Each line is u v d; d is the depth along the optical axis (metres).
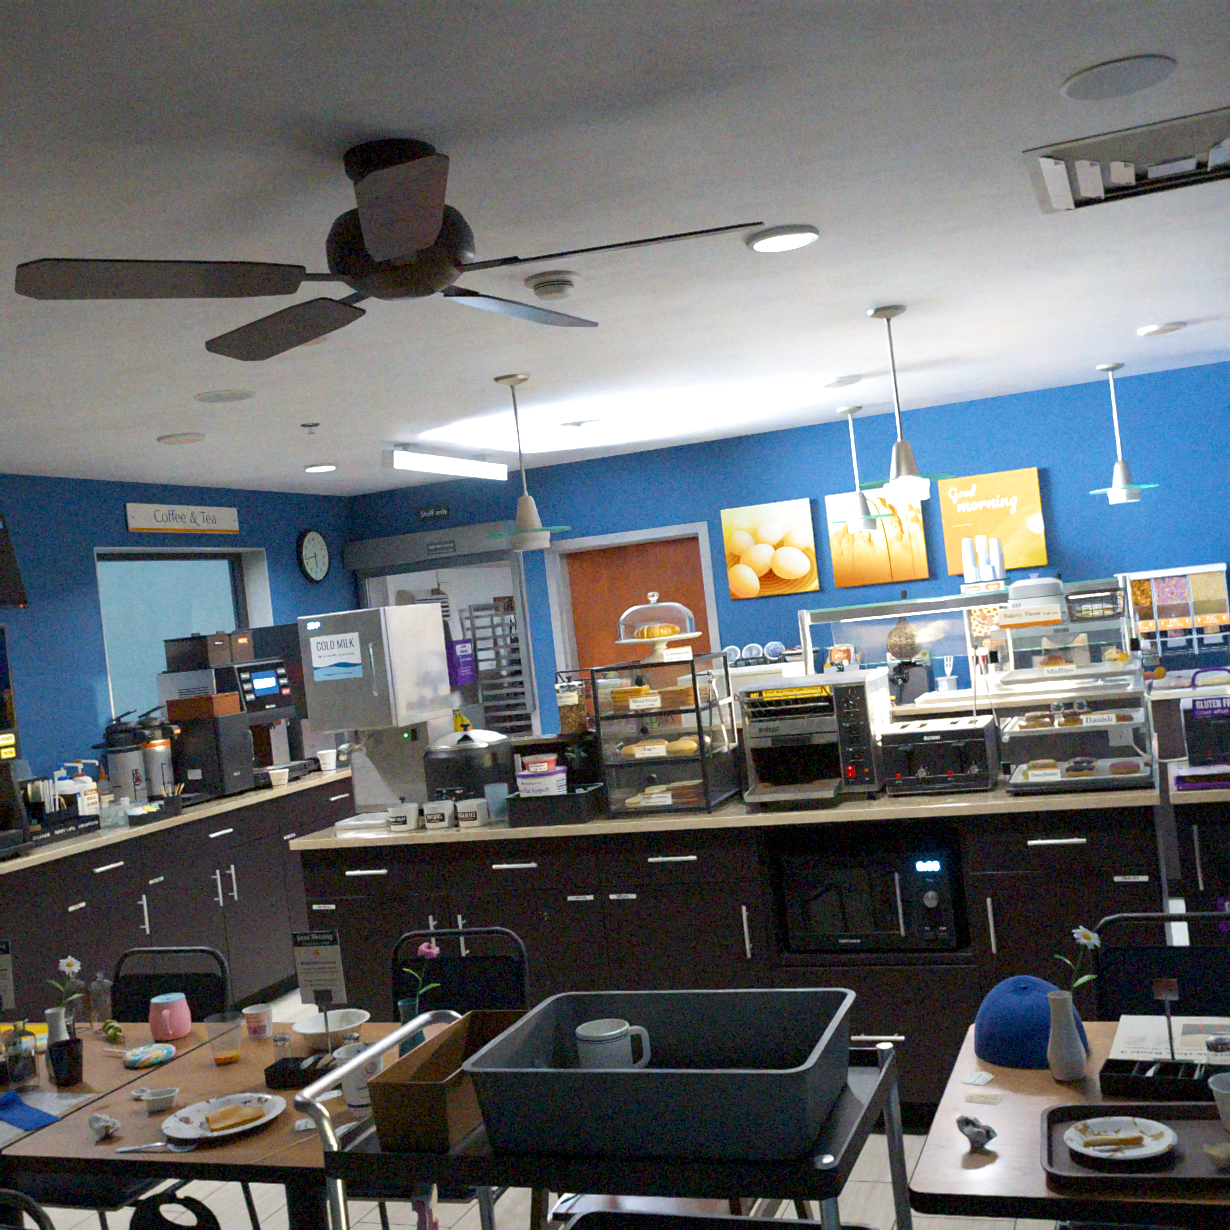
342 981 2.779
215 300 3.518
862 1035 4.068
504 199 2.949
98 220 2.787
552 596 8.190
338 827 4.854
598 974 4.368
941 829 4.366
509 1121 1.948
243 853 6.235
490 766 4.747
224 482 7.257
